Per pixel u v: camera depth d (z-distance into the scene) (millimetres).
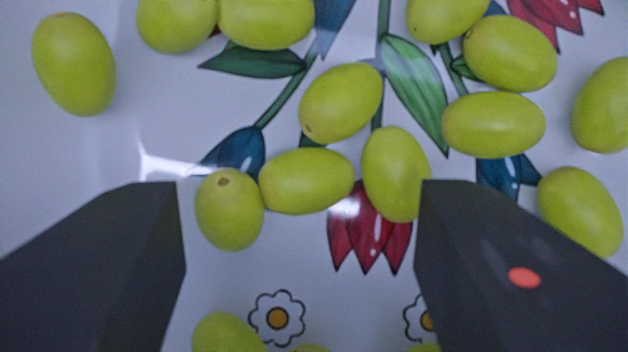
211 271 151
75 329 73
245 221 130
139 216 102
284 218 152
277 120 151
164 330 105
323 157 137
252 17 130
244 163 151
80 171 145
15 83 136
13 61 135
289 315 152
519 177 154
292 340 152
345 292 153
